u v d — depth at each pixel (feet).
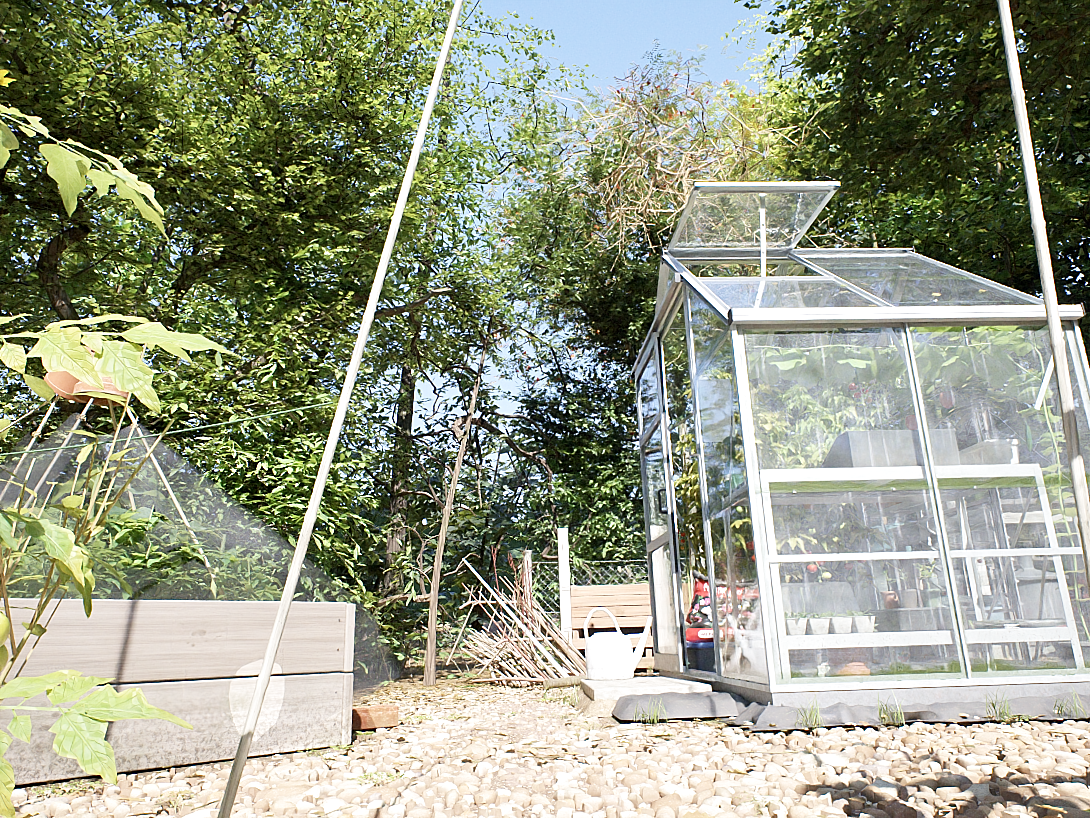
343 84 13.546
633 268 24.079
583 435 26.428
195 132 14.205
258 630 6.885
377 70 14.619
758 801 4.385
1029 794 4.340
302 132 13.451
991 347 9.323
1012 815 3.821
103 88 12.262
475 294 17.922
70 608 5.959
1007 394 9.443
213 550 7.458
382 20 13.126
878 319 8.881
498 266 17.885
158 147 12.698
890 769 5.119
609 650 11.009
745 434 8.496
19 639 5.696
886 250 12.771
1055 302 3.564
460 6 3.417
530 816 4.393
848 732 7.092
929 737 6.645
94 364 1.561
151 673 6.230
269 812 4.546
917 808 4.110
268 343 14.292
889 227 27.690
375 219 14.924
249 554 12.840
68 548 1.711
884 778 4.846
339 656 7.340
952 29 20.971
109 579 6.641
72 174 2.005
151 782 5.846
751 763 5.639
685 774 5.280
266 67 12.583
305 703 7.015
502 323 18.165
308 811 4.577
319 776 5.766
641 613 19.178
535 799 4.686
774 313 8.812
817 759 5.719
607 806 4.581
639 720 8.545
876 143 23.337
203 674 6.491
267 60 12.455
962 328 10.291
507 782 5.190
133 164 13.040
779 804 4.229
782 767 5.473
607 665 10.952
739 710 8.365
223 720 6.512
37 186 12.652
